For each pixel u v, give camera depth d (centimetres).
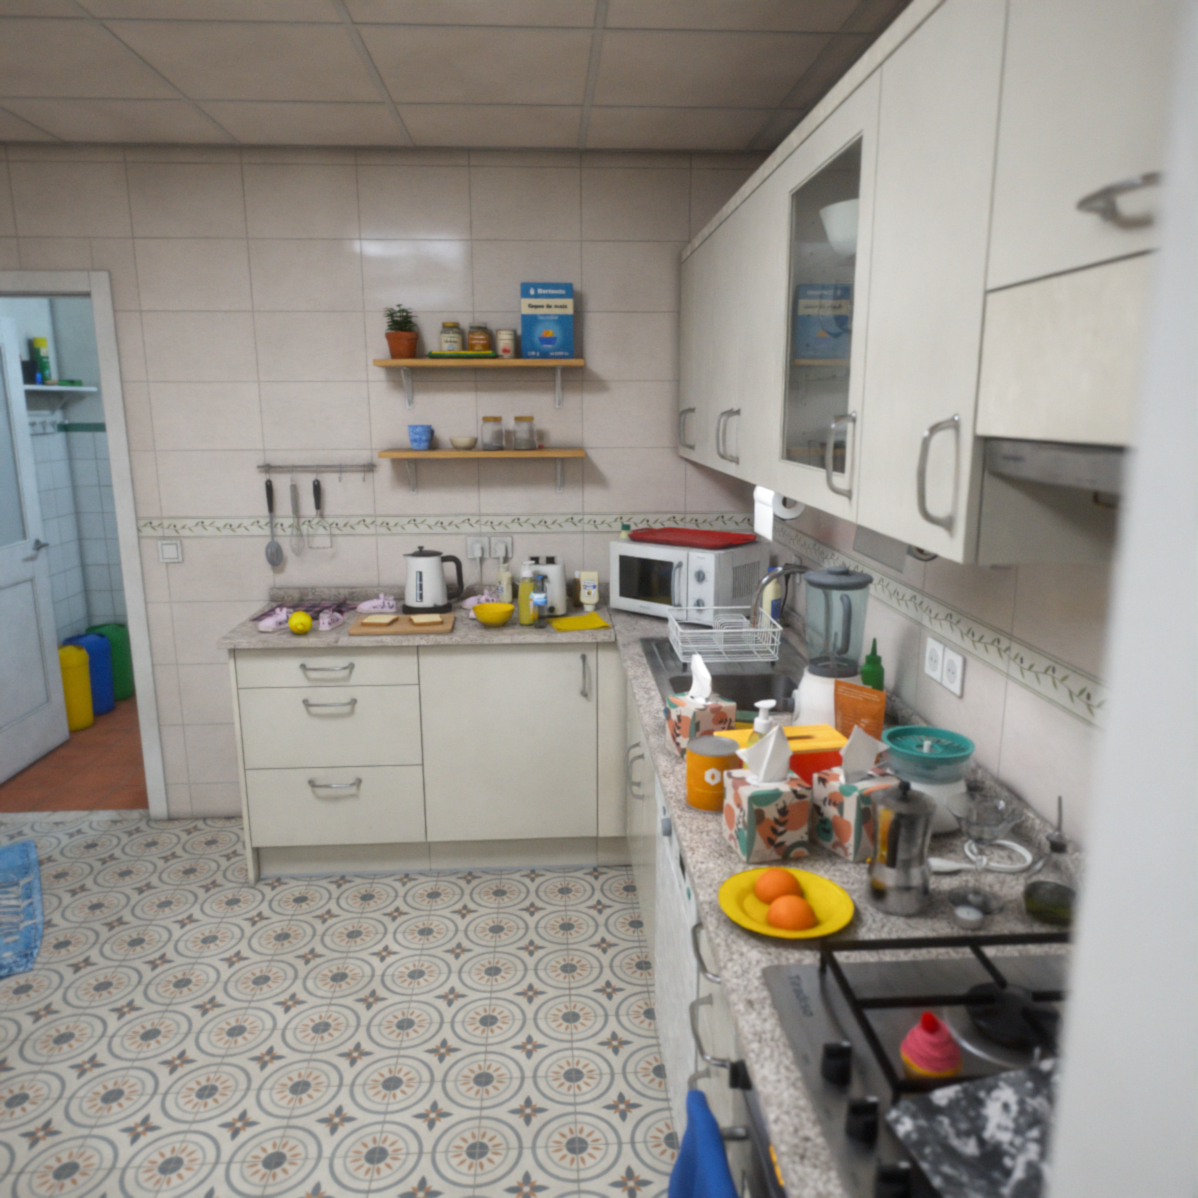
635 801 290.2
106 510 524.6
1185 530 27.0
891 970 123.8
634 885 323.4
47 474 494.8
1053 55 93.3
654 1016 254.4
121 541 351.3
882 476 142.2
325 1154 208.0
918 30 126.2
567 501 359.1
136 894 318.6
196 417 344.4
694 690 202.9
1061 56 91.9
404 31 226.4
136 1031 249.0
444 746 316.5
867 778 159.8
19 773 423.5
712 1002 156.8
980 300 109.6
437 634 306.8
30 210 326.4
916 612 212.5
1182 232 26.9
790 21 221.2
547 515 359.8
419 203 333.4
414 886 323.3
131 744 459.0
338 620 320.1
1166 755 28.0
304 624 305.1
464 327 343.3
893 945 122.8
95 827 369.2
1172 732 27.7
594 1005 259.1
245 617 361.2
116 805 389.3
